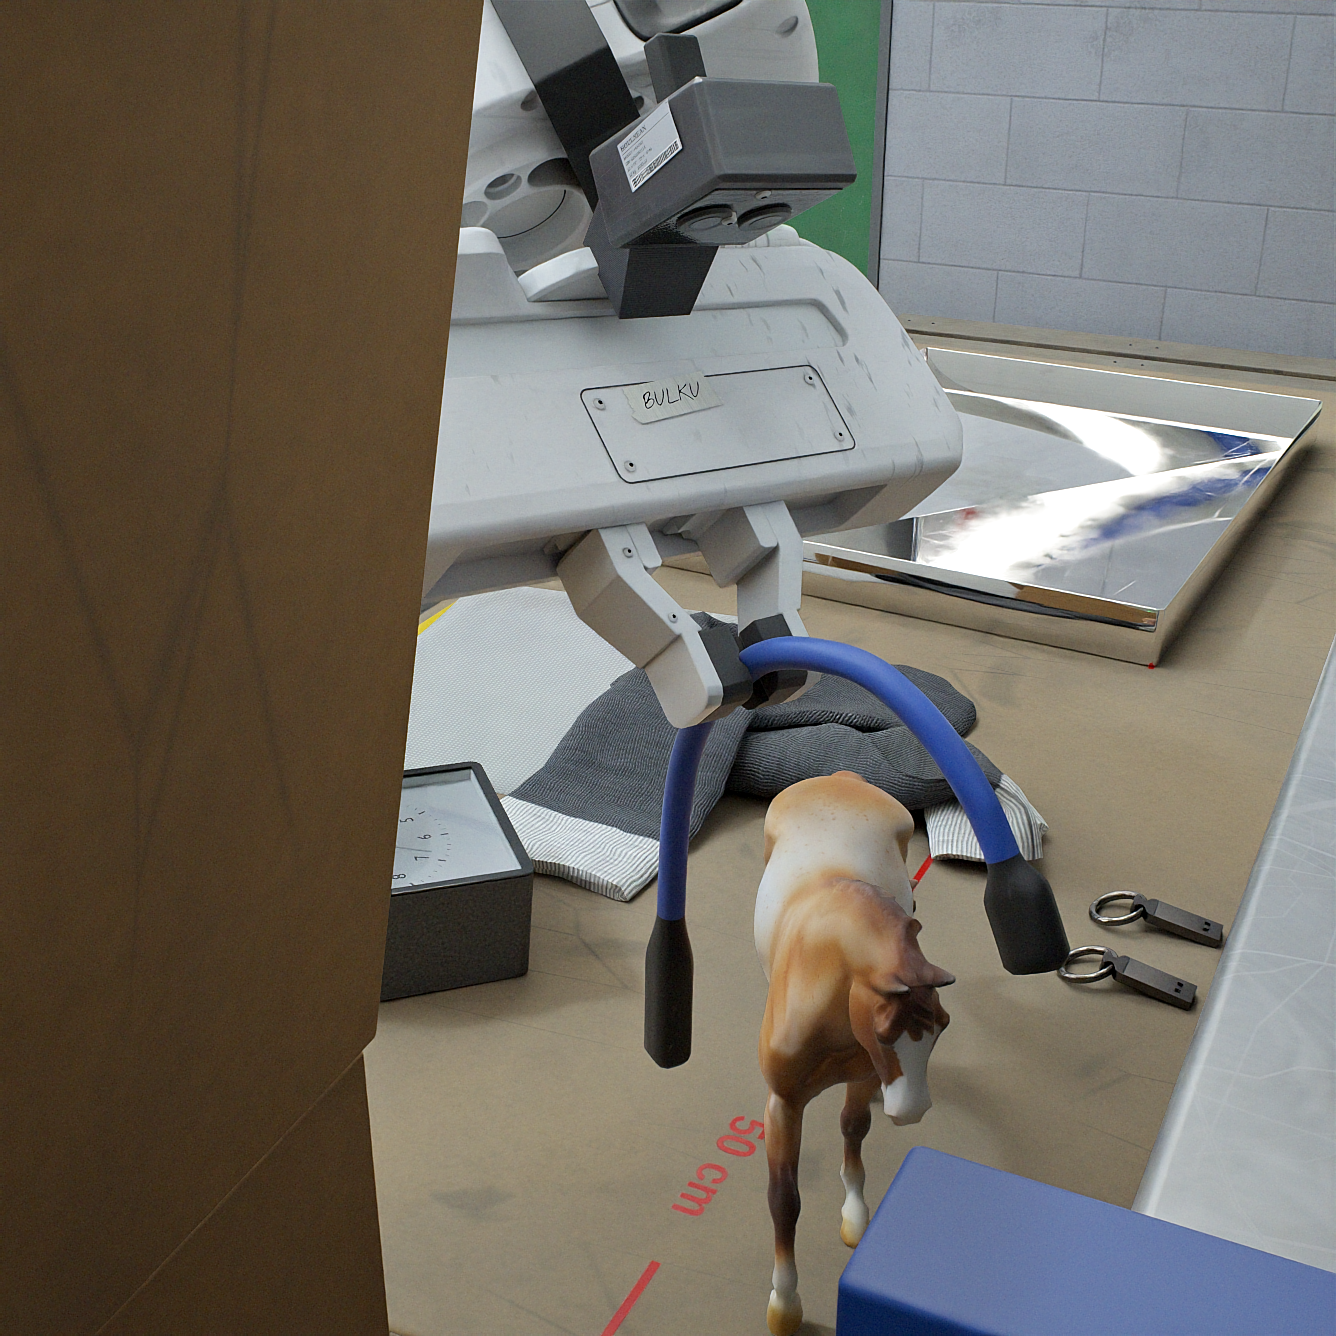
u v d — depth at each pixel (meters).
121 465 0.148
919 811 0.817
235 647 0.176
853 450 0.448
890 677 0.381
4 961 0.156
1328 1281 0.117
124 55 0.132
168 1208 0.203
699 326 0.444
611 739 0.836
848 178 0.385
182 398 0.153
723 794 0.832
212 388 0.157
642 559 0.404
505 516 0.380
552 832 0.783
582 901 0.747
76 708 0.154
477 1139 0.608
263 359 0.163
